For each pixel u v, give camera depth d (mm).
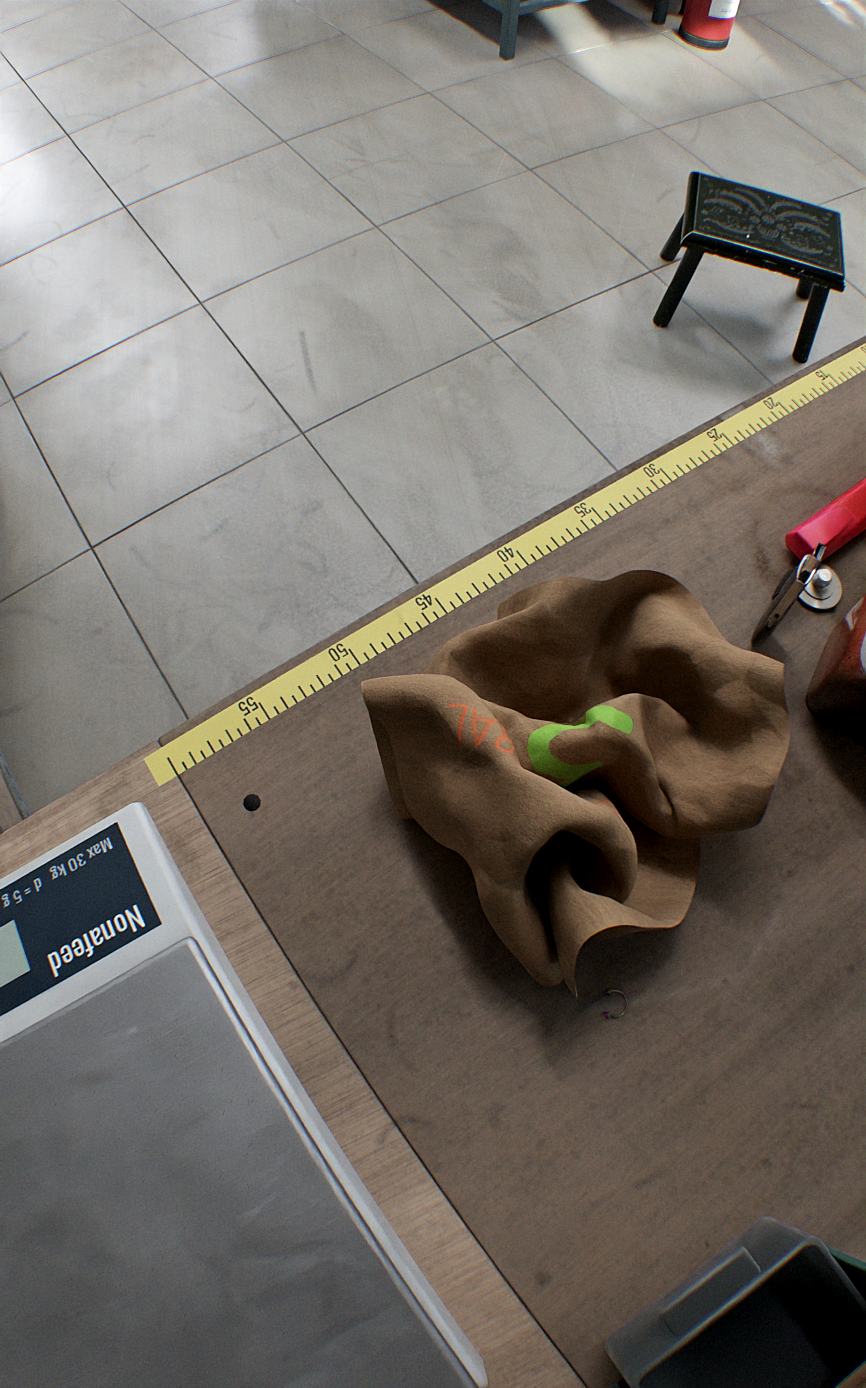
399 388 1495
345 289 1593
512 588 435
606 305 1590
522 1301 310
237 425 1461
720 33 1984
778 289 1632
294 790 393
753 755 350
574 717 407
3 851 379
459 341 1542
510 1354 300
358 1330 262
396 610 429
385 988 360
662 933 370
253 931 369
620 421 1476
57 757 1227
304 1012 356
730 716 355
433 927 371
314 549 1365
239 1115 292
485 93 1888
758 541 449
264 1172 284
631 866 334
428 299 1584
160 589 1335
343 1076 346
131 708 1259
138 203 1708
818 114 1930
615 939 369
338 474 1421
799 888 378
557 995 360
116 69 1955
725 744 365
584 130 1833
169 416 1468
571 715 407
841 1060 347
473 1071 347
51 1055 298
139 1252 271
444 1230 321
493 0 1842
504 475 1425
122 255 1639
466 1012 357
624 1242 319
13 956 330
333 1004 357
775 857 383
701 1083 345
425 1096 343
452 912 373
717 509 456
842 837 387
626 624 406
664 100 1907
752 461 470
